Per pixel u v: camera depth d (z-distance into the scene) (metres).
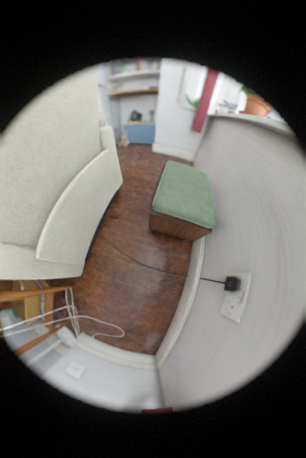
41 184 0.126
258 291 0.096
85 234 0.416
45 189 0.149
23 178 0.062
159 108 0.380
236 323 0.106
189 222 0.335
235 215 0.259
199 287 0.378
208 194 0.329
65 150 0.139
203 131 0.503
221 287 0.240
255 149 0.095
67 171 0.203
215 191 0.429
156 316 0.449
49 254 0.208
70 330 0.332
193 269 0.481
